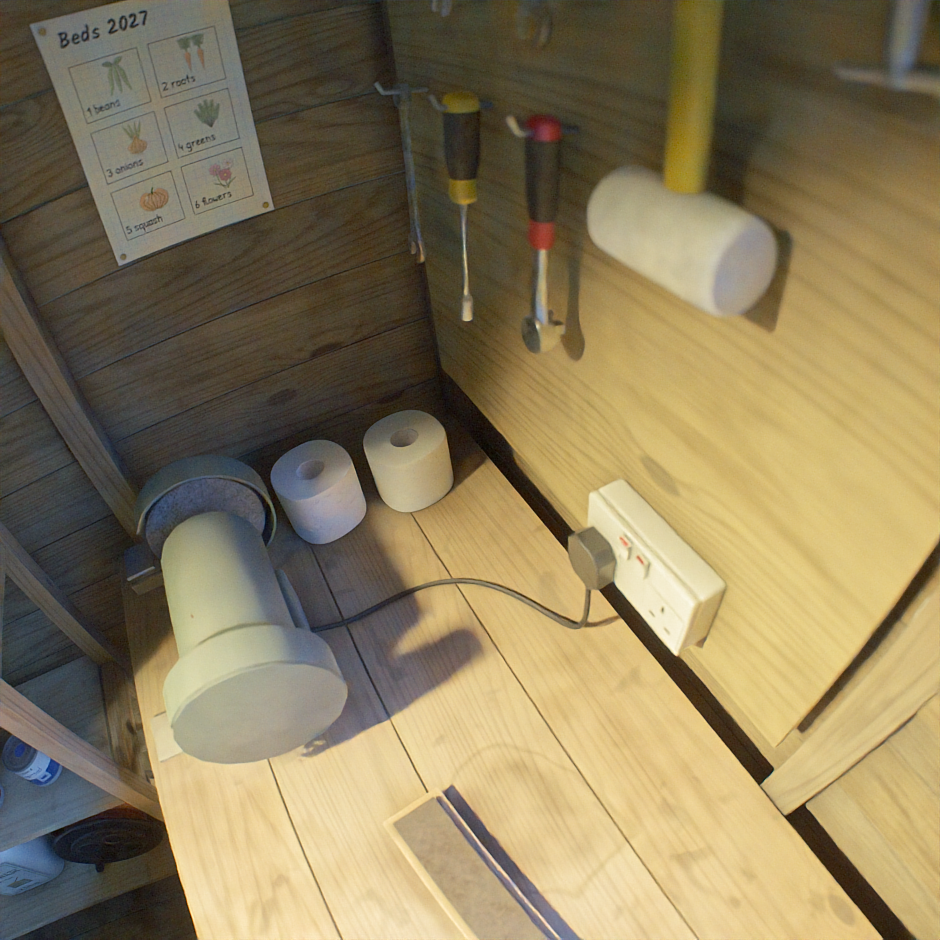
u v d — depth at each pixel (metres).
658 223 0.288
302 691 0.523
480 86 0.485
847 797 0.493
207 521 0.623
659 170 0.351
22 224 0.554
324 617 0.755
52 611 0.803
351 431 1.000
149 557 0.679
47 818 0.717
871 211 0.234
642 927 0.471
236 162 0.648
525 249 0.551
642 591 0.533
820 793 0.535
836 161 0.238
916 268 0.226
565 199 0.457
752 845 0.512
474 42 0.458
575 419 0.606
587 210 0.439
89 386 0.722
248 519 0.722
